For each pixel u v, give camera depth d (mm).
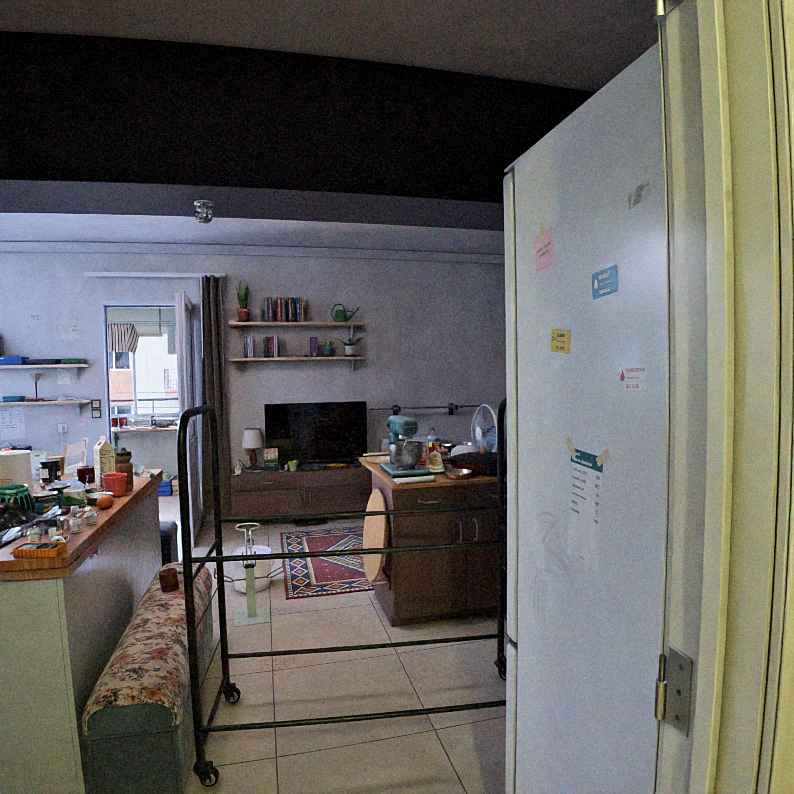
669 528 575
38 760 1572
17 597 1544
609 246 866
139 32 1796
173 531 3285
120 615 2174
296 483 4827
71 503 2086
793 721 449
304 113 1989
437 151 2123
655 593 780
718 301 484
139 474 2770
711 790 500
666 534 581
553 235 1035
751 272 460
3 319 4518
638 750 815
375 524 2961
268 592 3337
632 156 799
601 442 907
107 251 4695
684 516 548
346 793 1669
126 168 1845
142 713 1539
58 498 2206
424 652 2575
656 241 759
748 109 451
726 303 477
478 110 2158
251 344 4897
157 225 4205
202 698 2199
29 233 4250
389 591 2875
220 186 1927
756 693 459
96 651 1842
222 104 1915
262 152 1958
